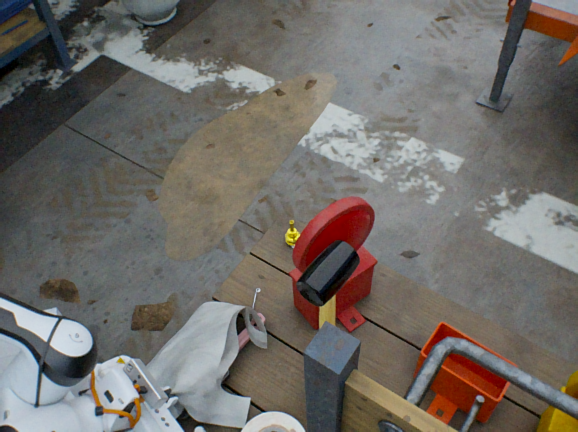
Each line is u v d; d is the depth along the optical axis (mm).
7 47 2610
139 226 2299
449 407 1155
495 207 2275
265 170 2444
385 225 2247
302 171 2432
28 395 874
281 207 2323
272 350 1250
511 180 2352
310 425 710
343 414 646
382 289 1326
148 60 2920
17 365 877
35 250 2253
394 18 3037
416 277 2103
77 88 2818
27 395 875
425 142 2499
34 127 2667
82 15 3183
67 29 3112
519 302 2025
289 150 2506
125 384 932
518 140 2481
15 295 2135
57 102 2763
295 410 1170
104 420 919
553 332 1952
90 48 3001
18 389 875
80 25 3128
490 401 1059
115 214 2340
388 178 2388
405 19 3028
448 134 2521
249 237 2243
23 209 2379
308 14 3093
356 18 3052
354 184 2377
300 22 3054
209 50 2948
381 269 1358
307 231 1066
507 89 2674
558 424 1005
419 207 2292
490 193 2317
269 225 2273
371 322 1287
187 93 2759
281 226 1445
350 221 1089
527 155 2428
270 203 2337
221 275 2146
